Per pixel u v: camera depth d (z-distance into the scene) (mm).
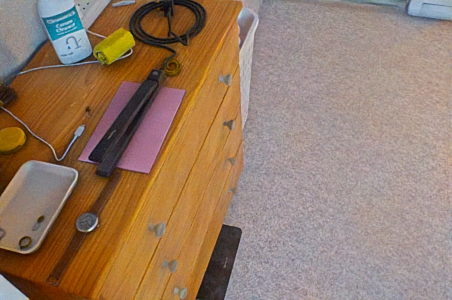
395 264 1576
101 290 727
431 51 2252
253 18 1678
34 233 778
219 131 1271
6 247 748
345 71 2199
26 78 1040
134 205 807
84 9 1138
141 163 860
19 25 1059
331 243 1640
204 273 1480
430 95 2066
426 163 1834
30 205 815
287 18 2491
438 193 1743
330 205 1739
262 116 2048
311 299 1518
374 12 2477
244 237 1676
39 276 733
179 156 984
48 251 761
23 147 909
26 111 973
